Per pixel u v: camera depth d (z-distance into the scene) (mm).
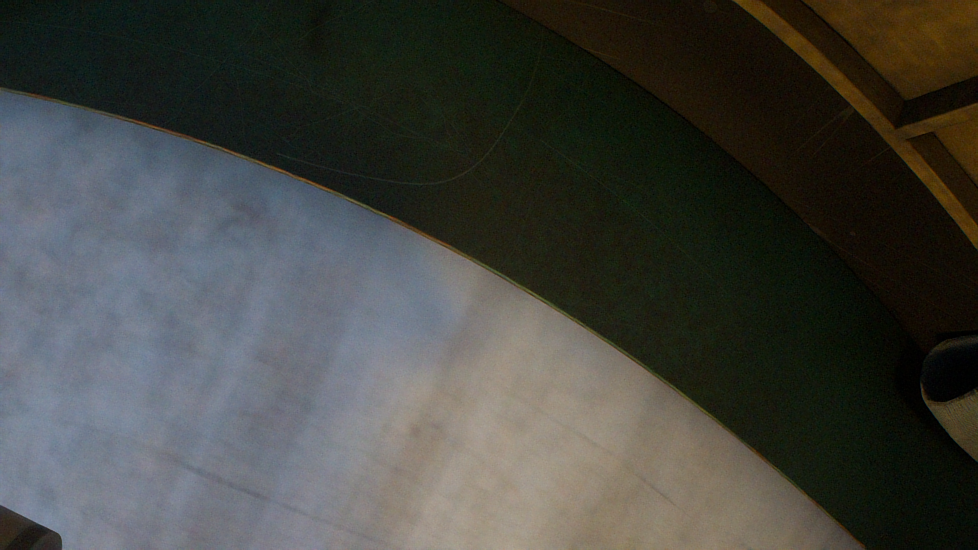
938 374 151
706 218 170
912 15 59
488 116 172
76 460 260
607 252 183
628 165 169
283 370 237
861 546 225
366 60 171
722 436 220
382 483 249
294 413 243
